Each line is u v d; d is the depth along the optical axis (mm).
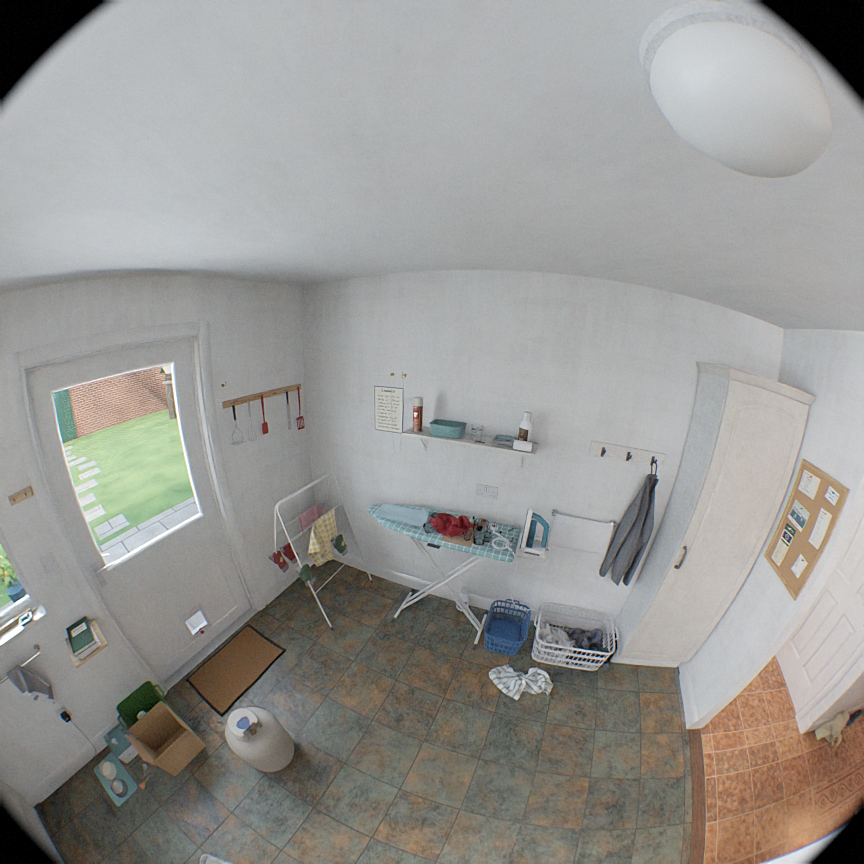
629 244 805
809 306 526
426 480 2158
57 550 688
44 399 639
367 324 1955
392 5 94
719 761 708
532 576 2084
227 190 504
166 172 325
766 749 563
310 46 145
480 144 426
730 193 297
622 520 1666
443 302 1732
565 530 1804
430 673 1754
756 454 986
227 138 303
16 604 417
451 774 1092
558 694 1546
